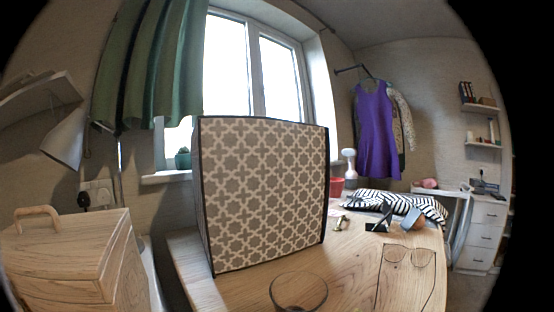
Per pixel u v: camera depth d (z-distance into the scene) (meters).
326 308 0.181
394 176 0.923
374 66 1.280
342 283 0.227
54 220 0.105
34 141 0.213
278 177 0.302
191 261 0.338
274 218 0.311
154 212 0.518
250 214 0.290
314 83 1.197
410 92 1.011
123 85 0.392
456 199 0.693
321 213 0.359
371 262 0.260
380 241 0.327
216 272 0.281
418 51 0.700
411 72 0.908
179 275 0.285
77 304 0.057
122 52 0.283
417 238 0.275
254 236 0.300
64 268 0.060
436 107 0.782
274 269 0.303
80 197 0.342
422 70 0.773
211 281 0.272
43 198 0.259
